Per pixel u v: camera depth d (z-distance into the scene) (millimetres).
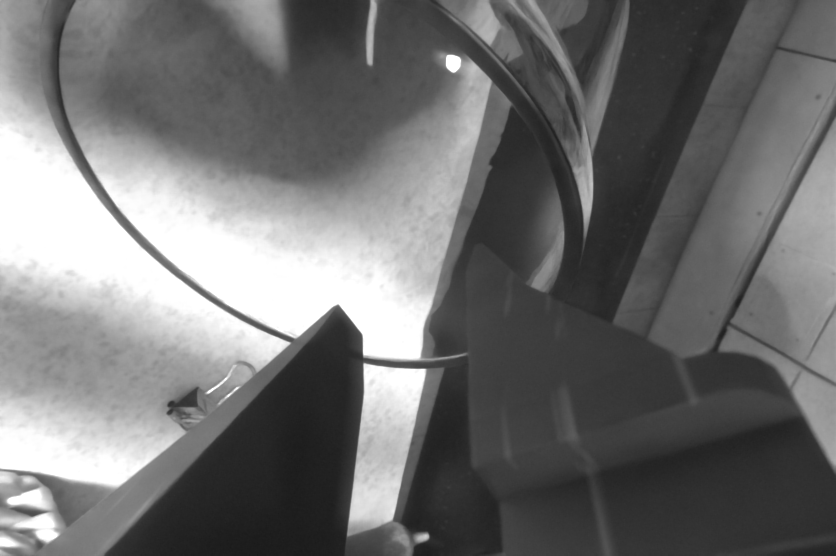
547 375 79
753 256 2067
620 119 1800
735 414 68
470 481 2199
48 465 397
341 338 155
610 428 70
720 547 63
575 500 73
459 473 2148
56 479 403
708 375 68
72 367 377
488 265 131
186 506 107
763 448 67
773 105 2000
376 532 549
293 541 124
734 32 1872
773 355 2033
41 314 356
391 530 552
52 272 349
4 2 293
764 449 67
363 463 537
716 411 68
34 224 335
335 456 140
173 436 431
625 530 68
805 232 1947
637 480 71
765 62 1997
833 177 1890
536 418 74
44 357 367
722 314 2145
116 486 427
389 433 538
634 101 1796
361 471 540
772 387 67
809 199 1935
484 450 74
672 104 1878
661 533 66
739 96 2009
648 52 1741
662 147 1939
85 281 359
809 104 1932
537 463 73
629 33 1679
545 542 71
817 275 1930
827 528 60
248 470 119
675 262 2237
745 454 68
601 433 70
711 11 1791
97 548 97
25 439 383
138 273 371
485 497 2286
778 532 62
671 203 2080
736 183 2088
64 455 399
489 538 2413
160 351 399
